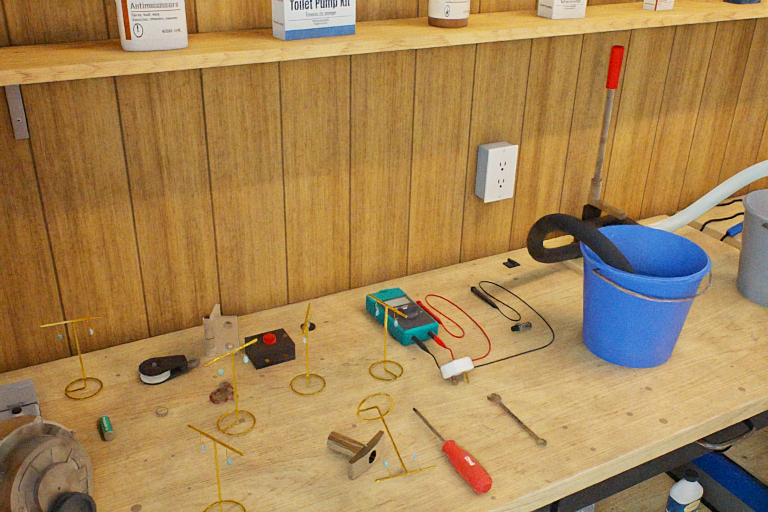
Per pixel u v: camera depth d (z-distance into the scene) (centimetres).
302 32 119.7
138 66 105.5
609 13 150.5
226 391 126.7
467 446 116.3
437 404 125.5
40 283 127.9
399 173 154.0
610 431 120.2
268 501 105.3
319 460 112.9
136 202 130.1
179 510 103.5
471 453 114.9
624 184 187.9
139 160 127.4
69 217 125.7
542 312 152.9
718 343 143.9
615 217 177.5
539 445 116.2
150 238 134.1
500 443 117.1
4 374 130.4
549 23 138.5
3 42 110.7
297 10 117.8
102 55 106.9
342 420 121.3
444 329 146.3
